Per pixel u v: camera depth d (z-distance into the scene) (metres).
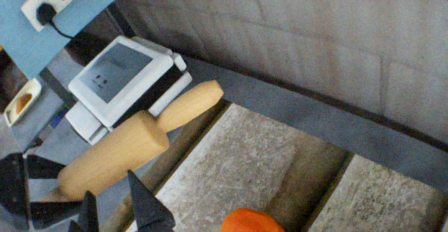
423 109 0.475
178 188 0.597
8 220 0.275
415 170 0.466
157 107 0.710
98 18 1.136
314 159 0.546
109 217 0.601
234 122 0.652
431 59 0.388
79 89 0.720
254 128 0.627
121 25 0.885
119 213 0.601
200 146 0.642
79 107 0.713
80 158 0.334
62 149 0.781
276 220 0.501
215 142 0.636
